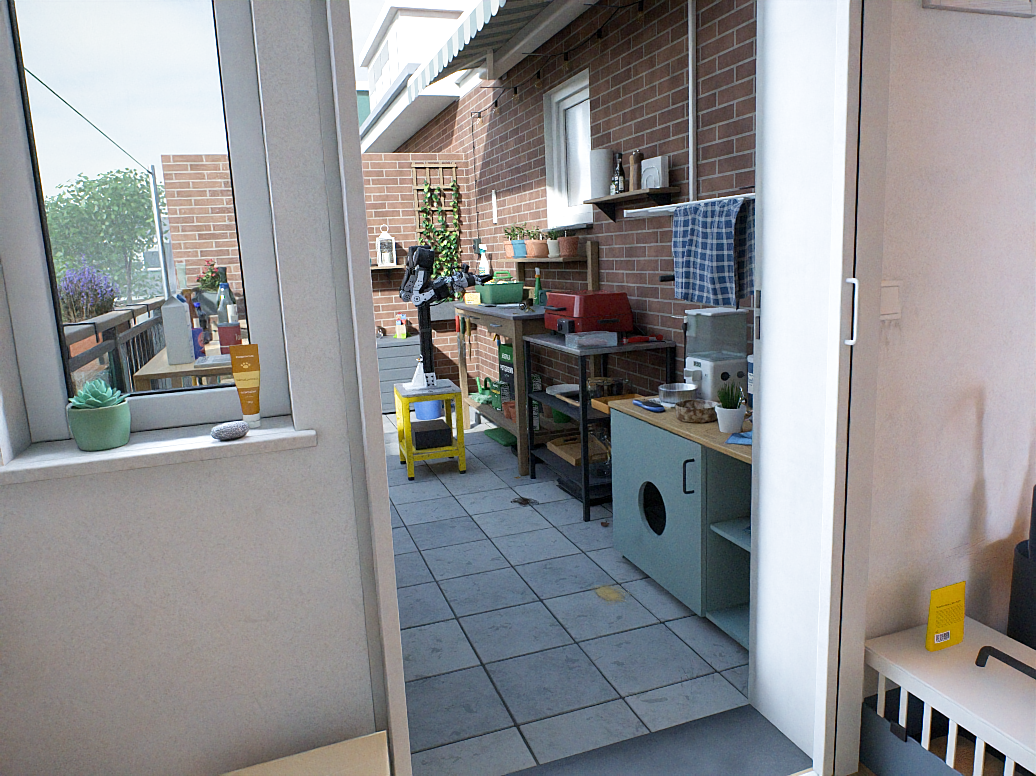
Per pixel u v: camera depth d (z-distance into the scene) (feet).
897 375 5.030
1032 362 5.461
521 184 15.731
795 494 5.319
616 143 11.498
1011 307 5.297
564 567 8.968
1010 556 5.721
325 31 3.465
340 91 3.398
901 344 4.998
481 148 18.154
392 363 17.949
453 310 19.507
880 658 5.087
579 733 5.871
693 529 7.282
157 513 3.576
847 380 4.691
